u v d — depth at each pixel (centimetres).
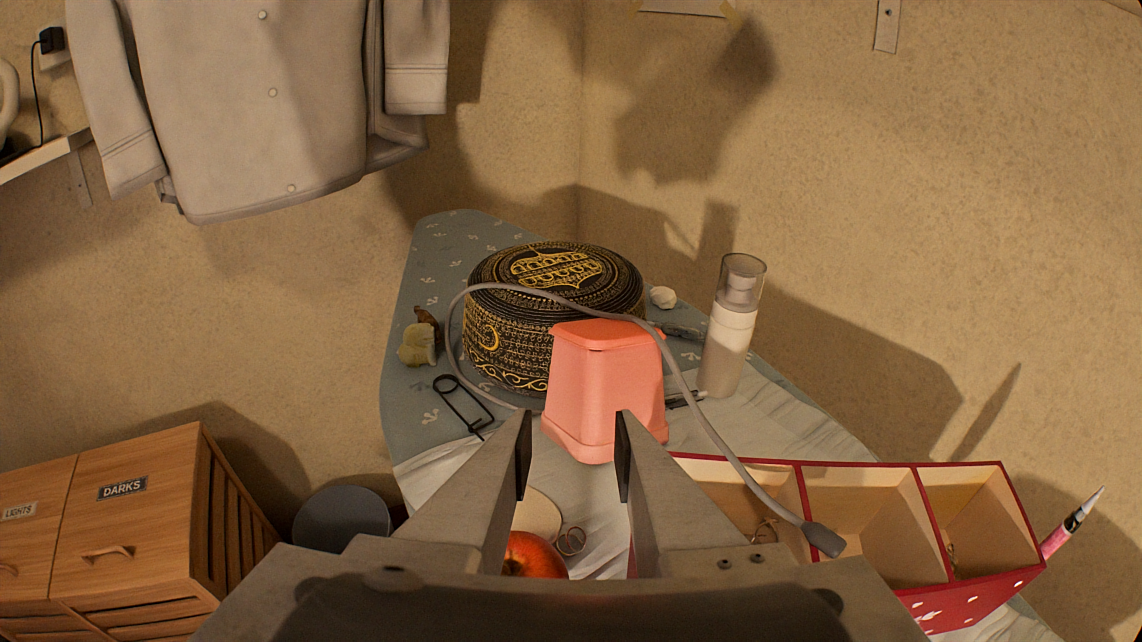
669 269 74.1
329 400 93.7
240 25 39.8
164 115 39.3
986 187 27.3
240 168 47.5
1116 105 13.2
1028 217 24.1
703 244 65.2
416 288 57.7
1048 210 22.1
